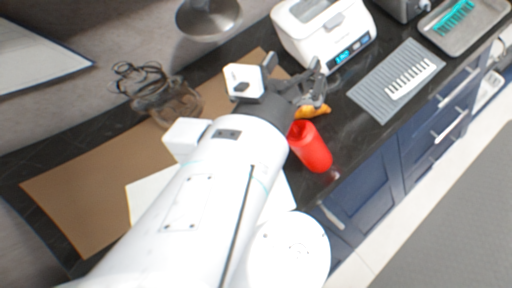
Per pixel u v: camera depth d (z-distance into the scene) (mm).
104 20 781
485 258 1540
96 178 805
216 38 698
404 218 1628
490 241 1571
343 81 913
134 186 793
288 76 919
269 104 477
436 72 919
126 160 821
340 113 870
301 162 813
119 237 751
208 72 931
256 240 386
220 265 348
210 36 690
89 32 781
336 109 875
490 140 1798
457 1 1025
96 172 811
